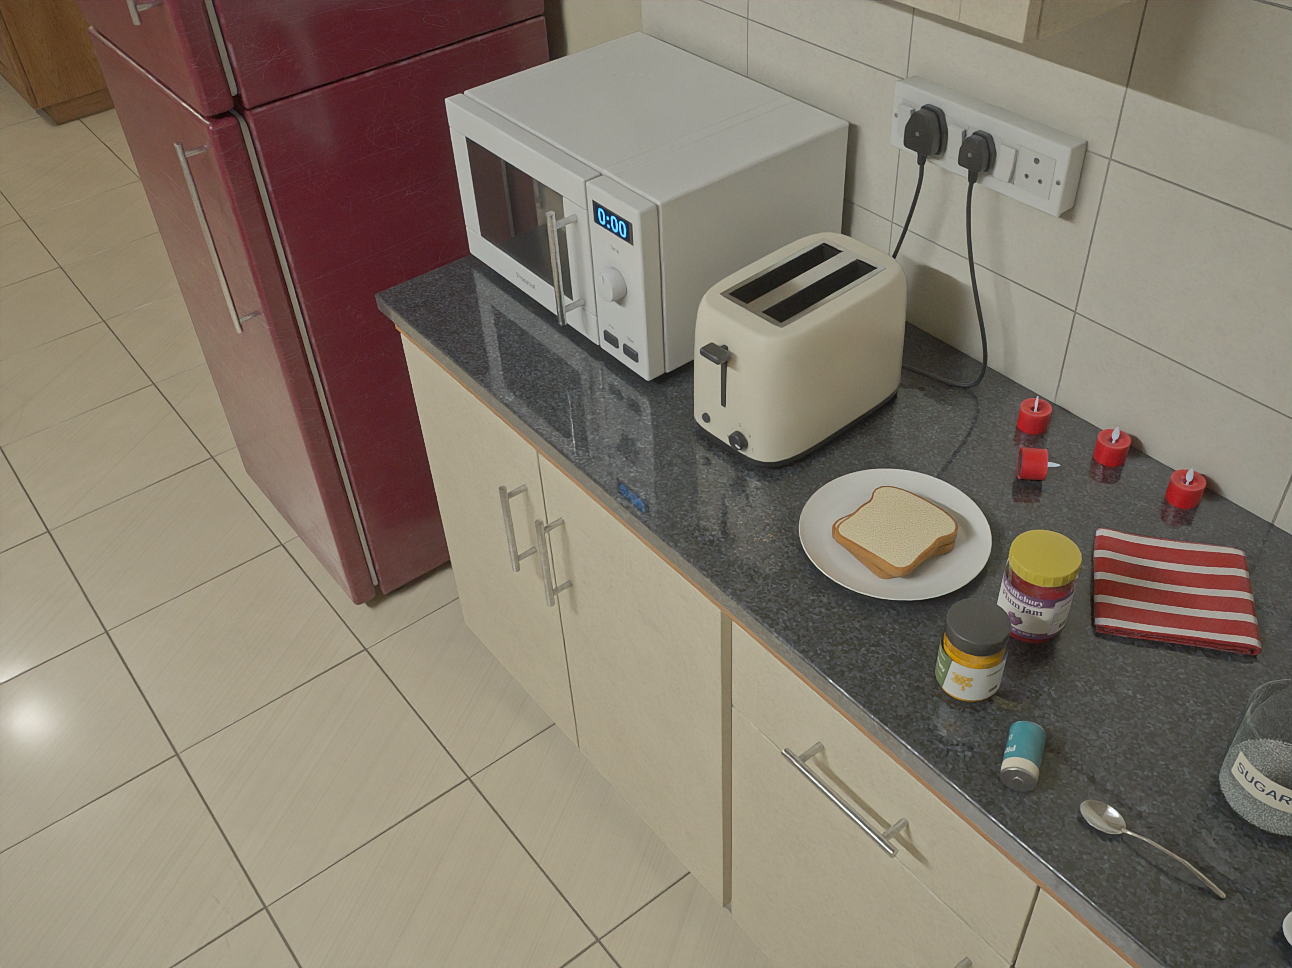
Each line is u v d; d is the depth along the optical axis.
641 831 2.070
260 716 2.306
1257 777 1.024
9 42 4.223
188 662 2.421
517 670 2.187
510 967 1.899
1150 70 1.222
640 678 1.704
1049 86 1.327
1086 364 1.461
